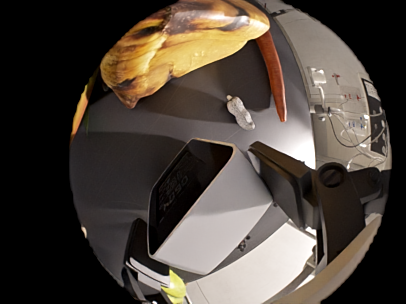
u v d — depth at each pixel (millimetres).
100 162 81
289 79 185
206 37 53
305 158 244
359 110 288
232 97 130
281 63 171
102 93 64
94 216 73
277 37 158
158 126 112
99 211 80
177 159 112
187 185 65
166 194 79
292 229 1046
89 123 61
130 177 104
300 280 140
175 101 114
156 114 108
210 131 139
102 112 72
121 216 100
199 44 63
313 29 677
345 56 562
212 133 140
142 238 54
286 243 933
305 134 231
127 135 96
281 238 1005
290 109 195
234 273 804
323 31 520
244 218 60
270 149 53
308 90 1593
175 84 110
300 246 839
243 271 806
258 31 61
